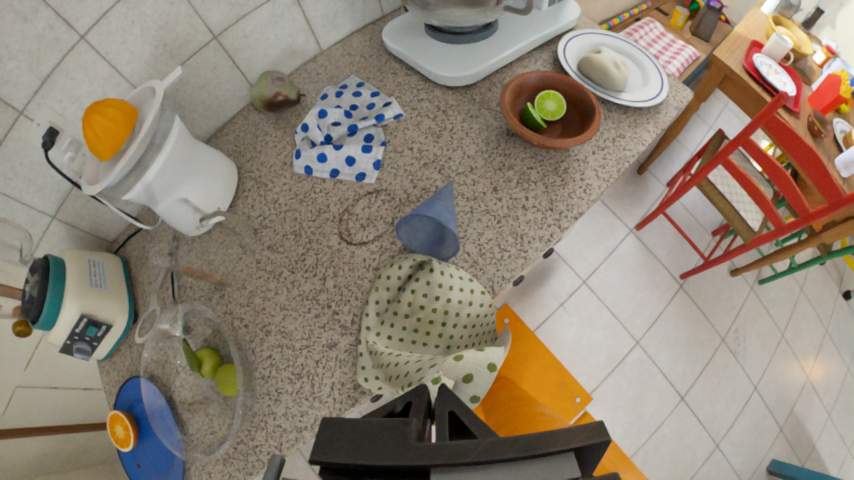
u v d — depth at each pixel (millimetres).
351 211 389
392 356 226
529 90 383
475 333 345
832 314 857
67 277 278
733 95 650
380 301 334
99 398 682
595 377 1057
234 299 373
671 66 912
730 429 855
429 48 428
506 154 387
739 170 614
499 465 70
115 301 346
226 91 445
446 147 402
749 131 508
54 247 338
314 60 510
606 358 1073
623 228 1227
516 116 382
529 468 68
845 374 729
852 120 461
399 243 367
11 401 362
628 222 1232
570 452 69
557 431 74
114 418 294
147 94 284
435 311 317
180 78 365
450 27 383
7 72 145
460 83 417
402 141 414
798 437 724
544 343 1130
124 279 387
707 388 946
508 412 566
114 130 229
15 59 145
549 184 367
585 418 289
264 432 312
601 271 1184
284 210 405
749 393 884
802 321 906
